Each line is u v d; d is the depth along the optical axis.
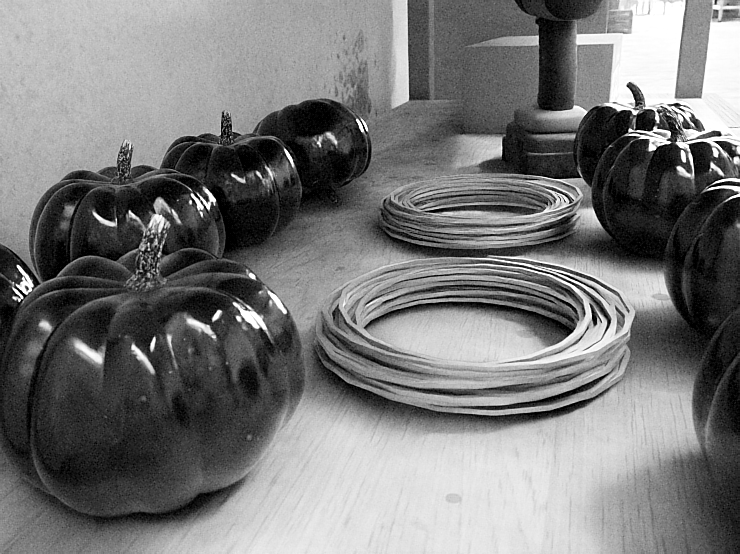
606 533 0.254
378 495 0.278
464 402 0.312
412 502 0.273
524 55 0.999
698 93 1.322
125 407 0.234
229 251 0.571
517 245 0.537
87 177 0.461
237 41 0.876
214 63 0.828
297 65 1.053
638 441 0.306
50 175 0.591
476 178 0.663
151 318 0.247
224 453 0.253
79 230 0.412
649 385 0.350
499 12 1.580
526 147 0.765
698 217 0.367
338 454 0.305
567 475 0.286
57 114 0.594
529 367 0.313
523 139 0.776
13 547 0.259
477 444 0.308
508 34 1.590
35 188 0.576
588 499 0.272
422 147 0.967
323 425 0.326
